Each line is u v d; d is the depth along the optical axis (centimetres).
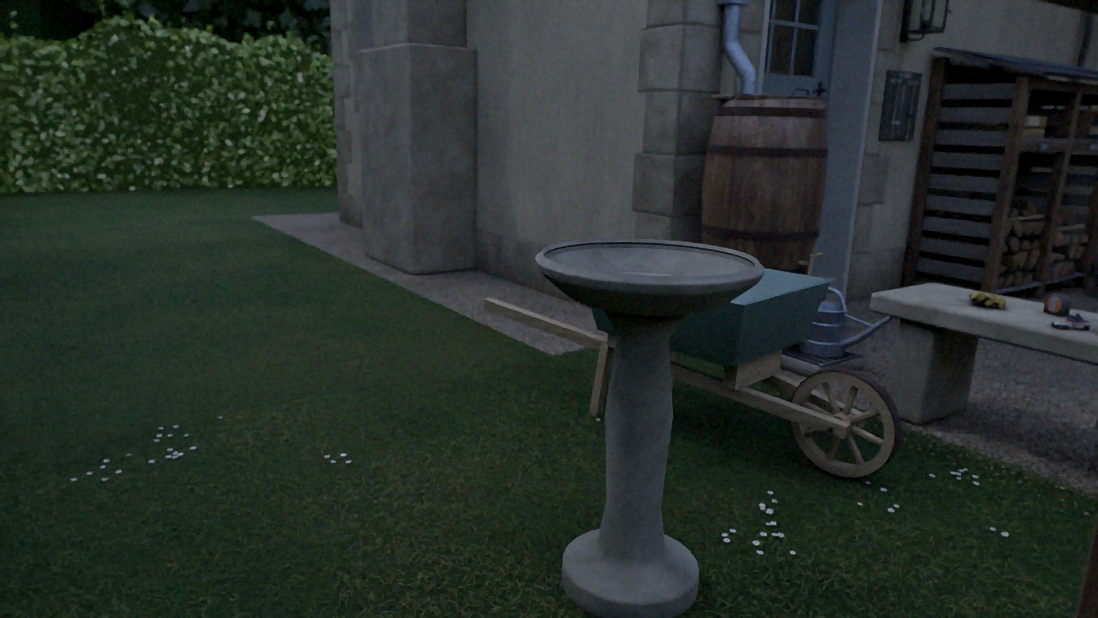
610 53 396.8
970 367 288.9
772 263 340.2
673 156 367.3
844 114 454.4
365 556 185.7
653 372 160.0
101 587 170.7
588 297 146.4
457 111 507.9
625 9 383.5
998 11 502.0
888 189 474.3
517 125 477.8
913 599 173.8
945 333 272.2
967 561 190.2
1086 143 488.0
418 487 220.1
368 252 577.6
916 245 491.0
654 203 381.8
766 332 237.5
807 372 327.4
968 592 178.5
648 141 380.3
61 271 496.3
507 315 297.2
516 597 170.9
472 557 185.6
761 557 189.0
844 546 195.7
